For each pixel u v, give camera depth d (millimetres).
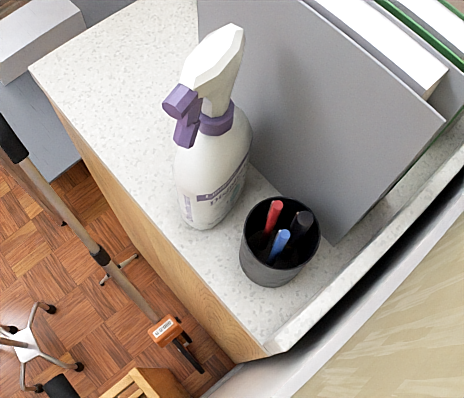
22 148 625
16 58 1353
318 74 341
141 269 1399
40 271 1381
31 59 1407
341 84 326
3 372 1243
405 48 292
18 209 1465
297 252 526
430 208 617
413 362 175
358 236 541
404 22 305
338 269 523
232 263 523
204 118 368
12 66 1364
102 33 663
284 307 503
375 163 355
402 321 252
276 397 327
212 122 368
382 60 294
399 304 300
